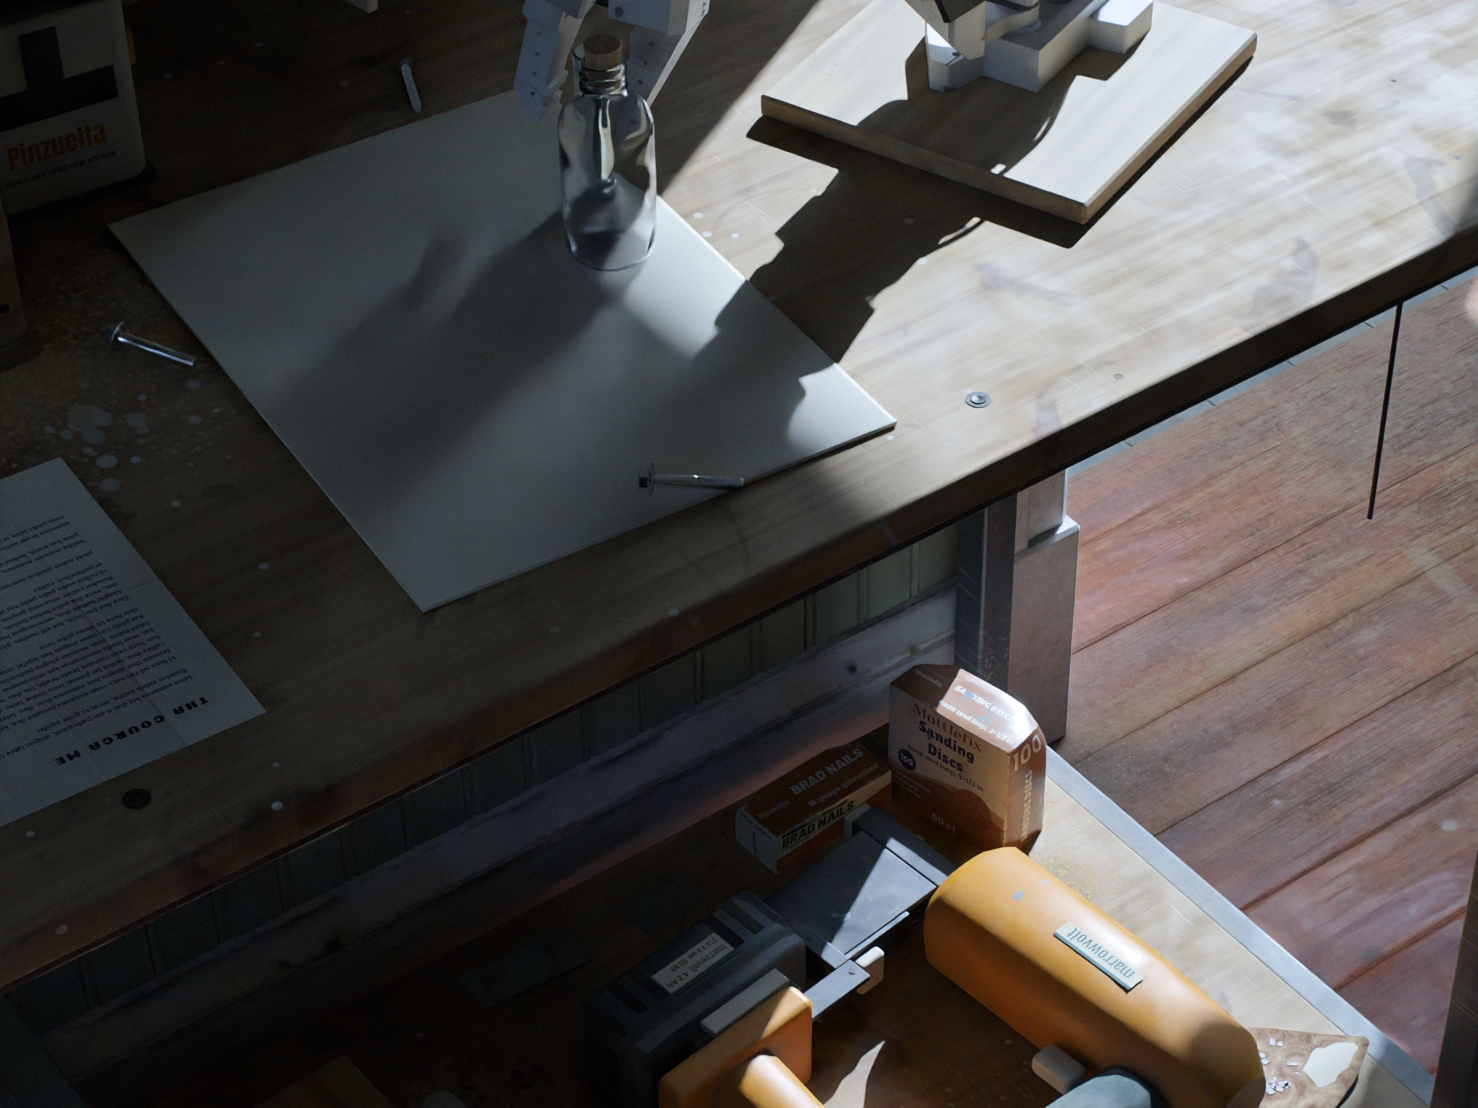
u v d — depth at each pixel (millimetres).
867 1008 2028
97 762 1176
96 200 1447
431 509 1278
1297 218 1424
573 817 2119
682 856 2129
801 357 1349
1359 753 2394
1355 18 1547
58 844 1146
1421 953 2244
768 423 1316
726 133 1481
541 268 1399
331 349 1358
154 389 1343
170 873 1141
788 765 2233
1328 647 2481
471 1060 1998
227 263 1405
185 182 1457
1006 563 2167
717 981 1944
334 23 1557
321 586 1249
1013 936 1971
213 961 2008
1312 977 2063
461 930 2116
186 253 1411
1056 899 1990
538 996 2039
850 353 1355
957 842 2135
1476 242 1423
